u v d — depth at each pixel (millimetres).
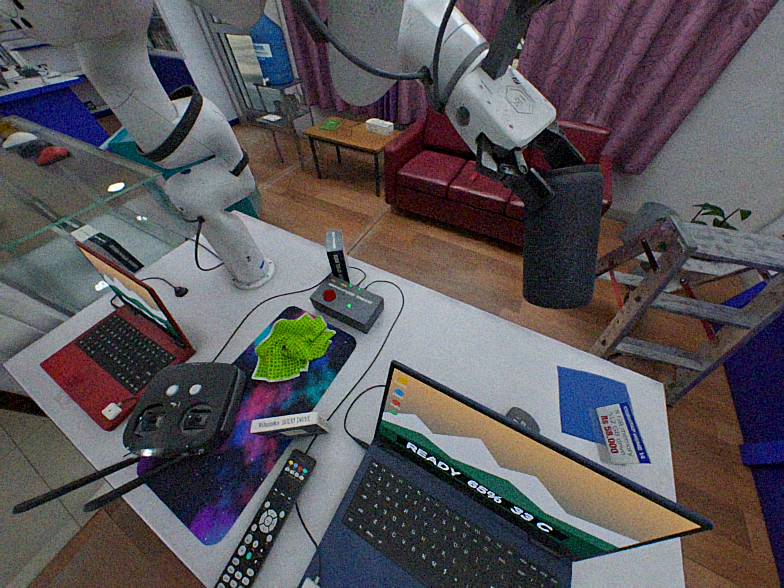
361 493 428
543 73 1727
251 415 515
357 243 2015
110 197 744
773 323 1254
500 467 339
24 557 933
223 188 534
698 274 1214
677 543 402
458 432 343
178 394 478
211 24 2720
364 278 724
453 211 1911
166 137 423
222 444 483
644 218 1839
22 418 1227
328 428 485
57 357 574
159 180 833
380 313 664
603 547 324
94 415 500
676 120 1527
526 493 342
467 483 399
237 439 488
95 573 911
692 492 1063
